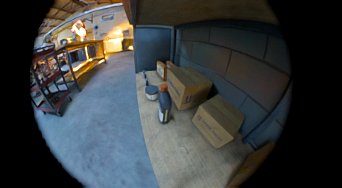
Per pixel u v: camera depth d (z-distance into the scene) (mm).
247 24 160
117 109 724
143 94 642
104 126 512
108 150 333
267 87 149
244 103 295
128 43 4672
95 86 1055
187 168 175
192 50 766
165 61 1345
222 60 451
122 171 222
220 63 473
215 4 173
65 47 484
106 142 386
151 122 414
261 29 101
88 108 637
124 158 315
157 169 180
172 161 215
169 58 1341
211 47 524
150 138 323
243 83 307
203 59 642
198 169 160
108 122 561
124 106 777
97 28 3191
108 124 542
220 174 101
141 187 145
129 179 182
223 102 347
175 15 438
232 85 393
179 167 185
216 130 247
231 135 173
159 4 275
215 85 547
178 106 505
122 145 404
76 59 3489
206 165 168
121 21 3745
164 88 347
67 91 560
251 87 252
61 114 363
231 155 163
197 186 85
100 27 3370
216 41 460
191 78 492
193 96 466
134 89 1071
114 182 129
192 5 245
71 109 524
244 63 287
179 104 487
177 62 1125
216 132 245
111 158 285
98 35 3578
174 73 551
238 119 227
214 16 297
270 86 131
